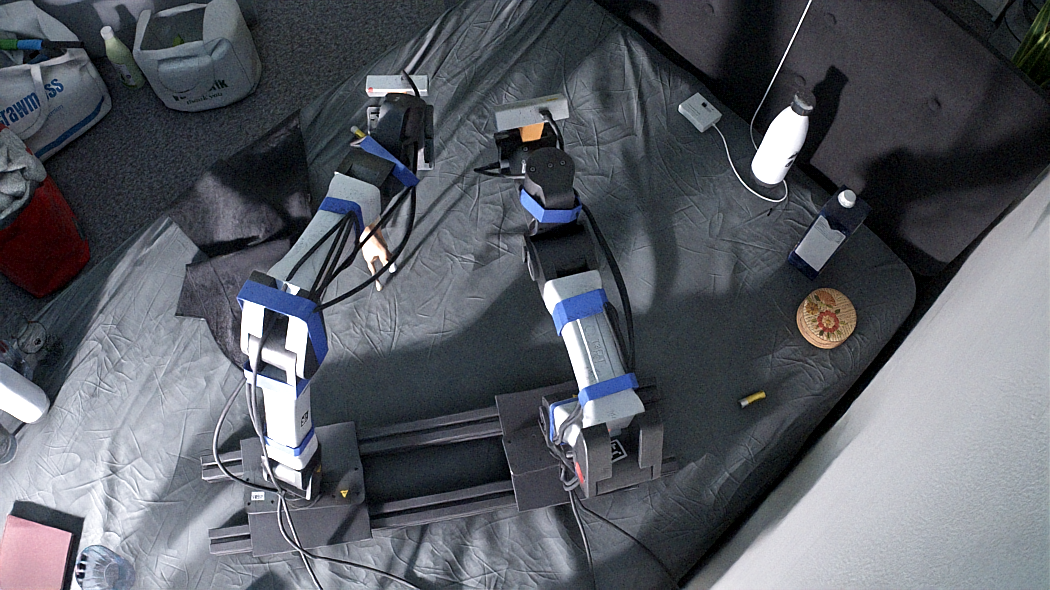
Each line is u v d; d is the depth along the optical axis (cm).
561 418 112.3
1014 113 112.8
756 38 148.6
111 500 127.3
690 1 156.5
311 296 90.5
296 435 106.8
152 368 137.3
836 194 132.6
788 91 152.6
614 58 167.8
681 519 130.3
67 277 210.2
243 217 144.2
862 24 125.7
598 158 157.5
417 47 167.1
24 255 190.9
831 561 67.0
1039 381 53.3
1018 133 113.9
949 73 118.0
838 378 141.9
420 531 128.2
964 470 54.2
